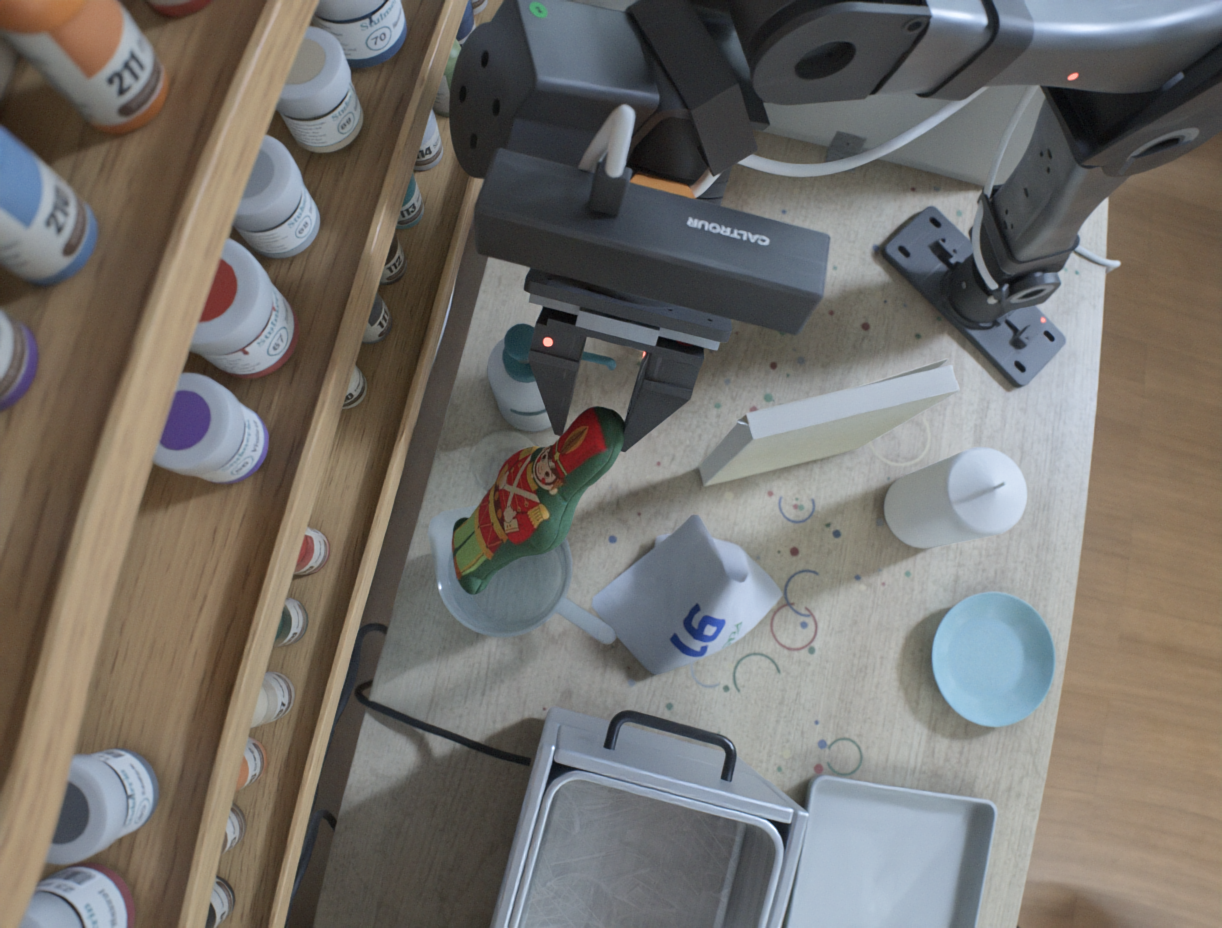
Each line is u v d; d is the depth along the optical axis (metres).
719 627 0.676
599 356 0.604
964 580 0.748
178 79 0.210
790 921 0.669
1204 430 1.682
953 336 0.791
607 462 0.468
